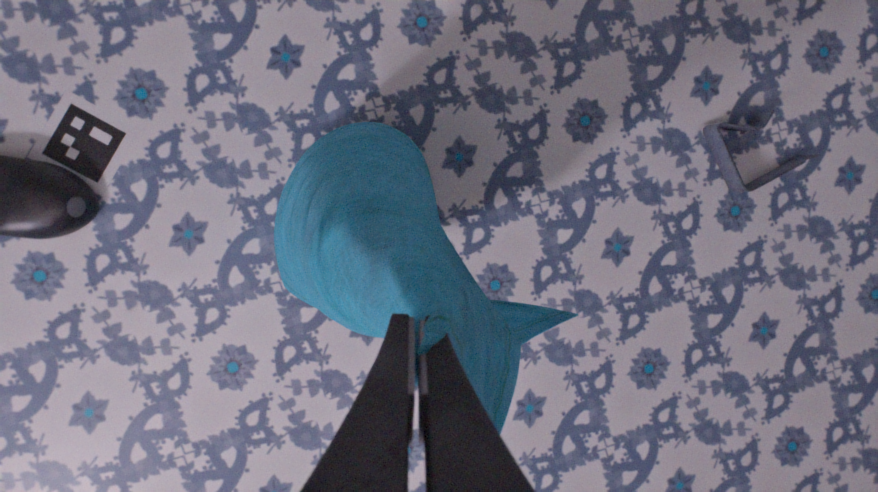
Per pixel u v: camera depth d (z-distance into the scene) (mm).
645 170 530
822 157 551
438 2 496
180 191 480
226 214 486
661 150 530
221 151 482
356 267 179
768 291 553
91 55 465
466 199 511
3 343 471
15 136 462
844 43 546
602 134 522
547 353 529
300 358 501
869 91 552
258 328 495
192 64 475
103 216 474
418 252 165
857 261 562
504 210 516
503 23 505
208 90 478
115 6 465
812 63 543
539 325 301
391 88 496
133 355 484
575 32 513
